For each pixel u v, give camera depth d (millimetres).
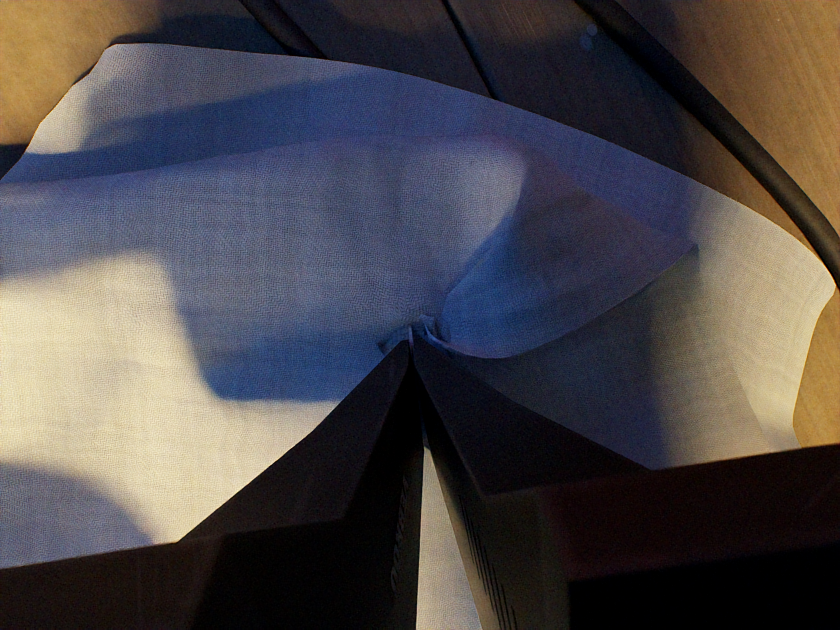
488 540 51
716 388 134
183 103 117
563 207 107
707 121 135
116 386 110
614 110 136
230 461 113
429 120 124
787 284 142
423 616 116
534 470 52
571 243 107
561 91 134
